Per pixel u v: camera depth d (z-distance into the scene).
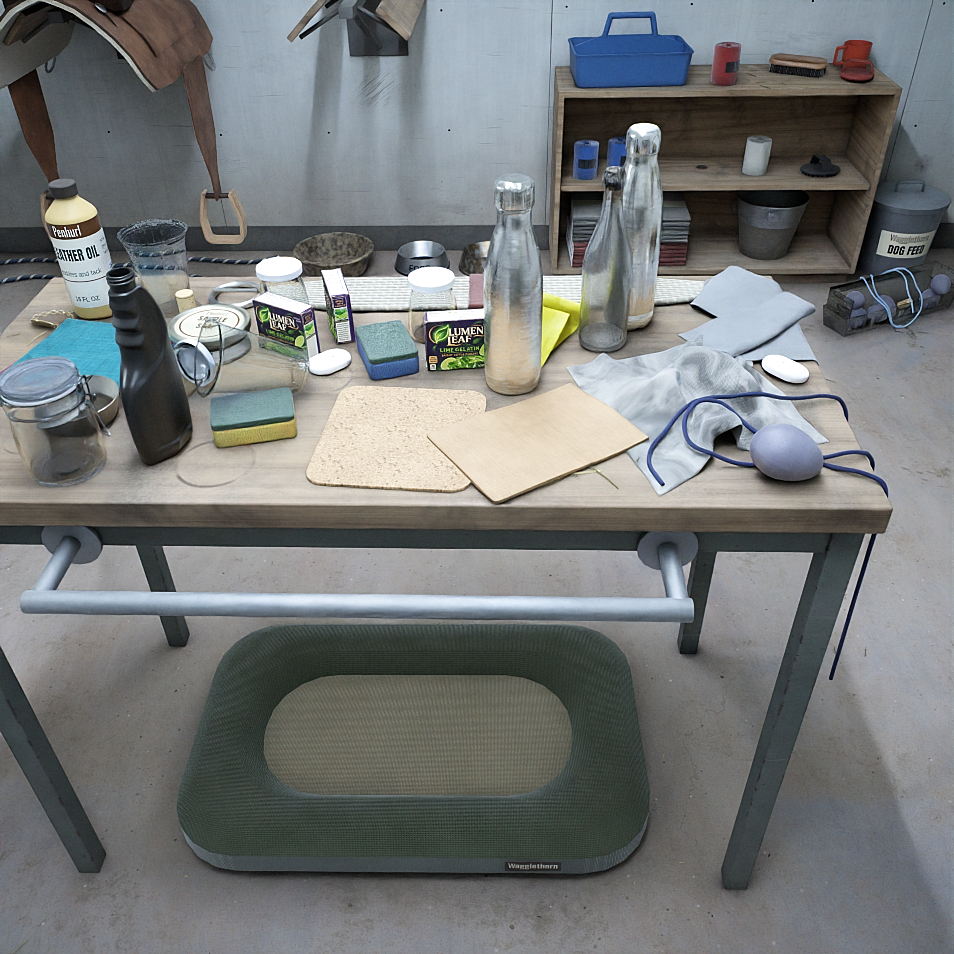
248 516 0.962
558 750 1.586
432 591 1.990
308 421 1.071
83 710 1.750
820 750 1.645
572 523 0.951
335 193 3.326
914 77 3.008
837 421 1.049
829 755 1.636
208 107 2.868
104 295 1.269
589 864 1.423
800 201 3.137
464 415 1.068
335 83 3.088
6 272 3.368
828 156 3.143
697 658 1.823
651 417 1.058
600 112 3.093
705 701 1.738
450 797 1.499
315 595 0.928
